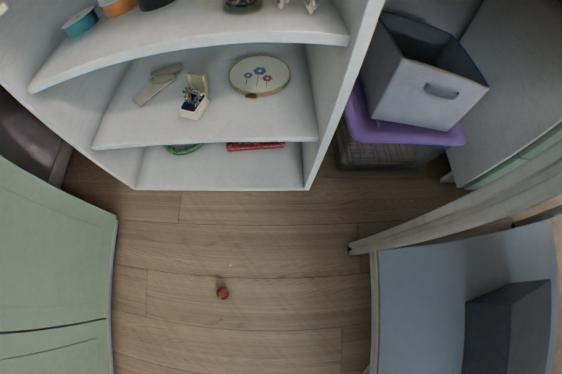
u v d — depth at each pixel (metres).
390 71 0.423
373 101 0.534
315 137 0.447
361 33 0.199
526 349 0.191
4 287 0.187
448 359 0.344
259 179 0.683
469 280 0.426
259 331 0.600
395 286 0.440
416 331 0.390
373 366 0.392
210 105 0.482
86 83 0.398
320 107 0.422
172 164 0.706
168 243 0.708
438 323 0.391
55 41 0.264
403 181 0.796
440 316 0.398
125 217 0.741
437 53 0.536
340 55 0.271
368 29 0.193
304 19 0.237
